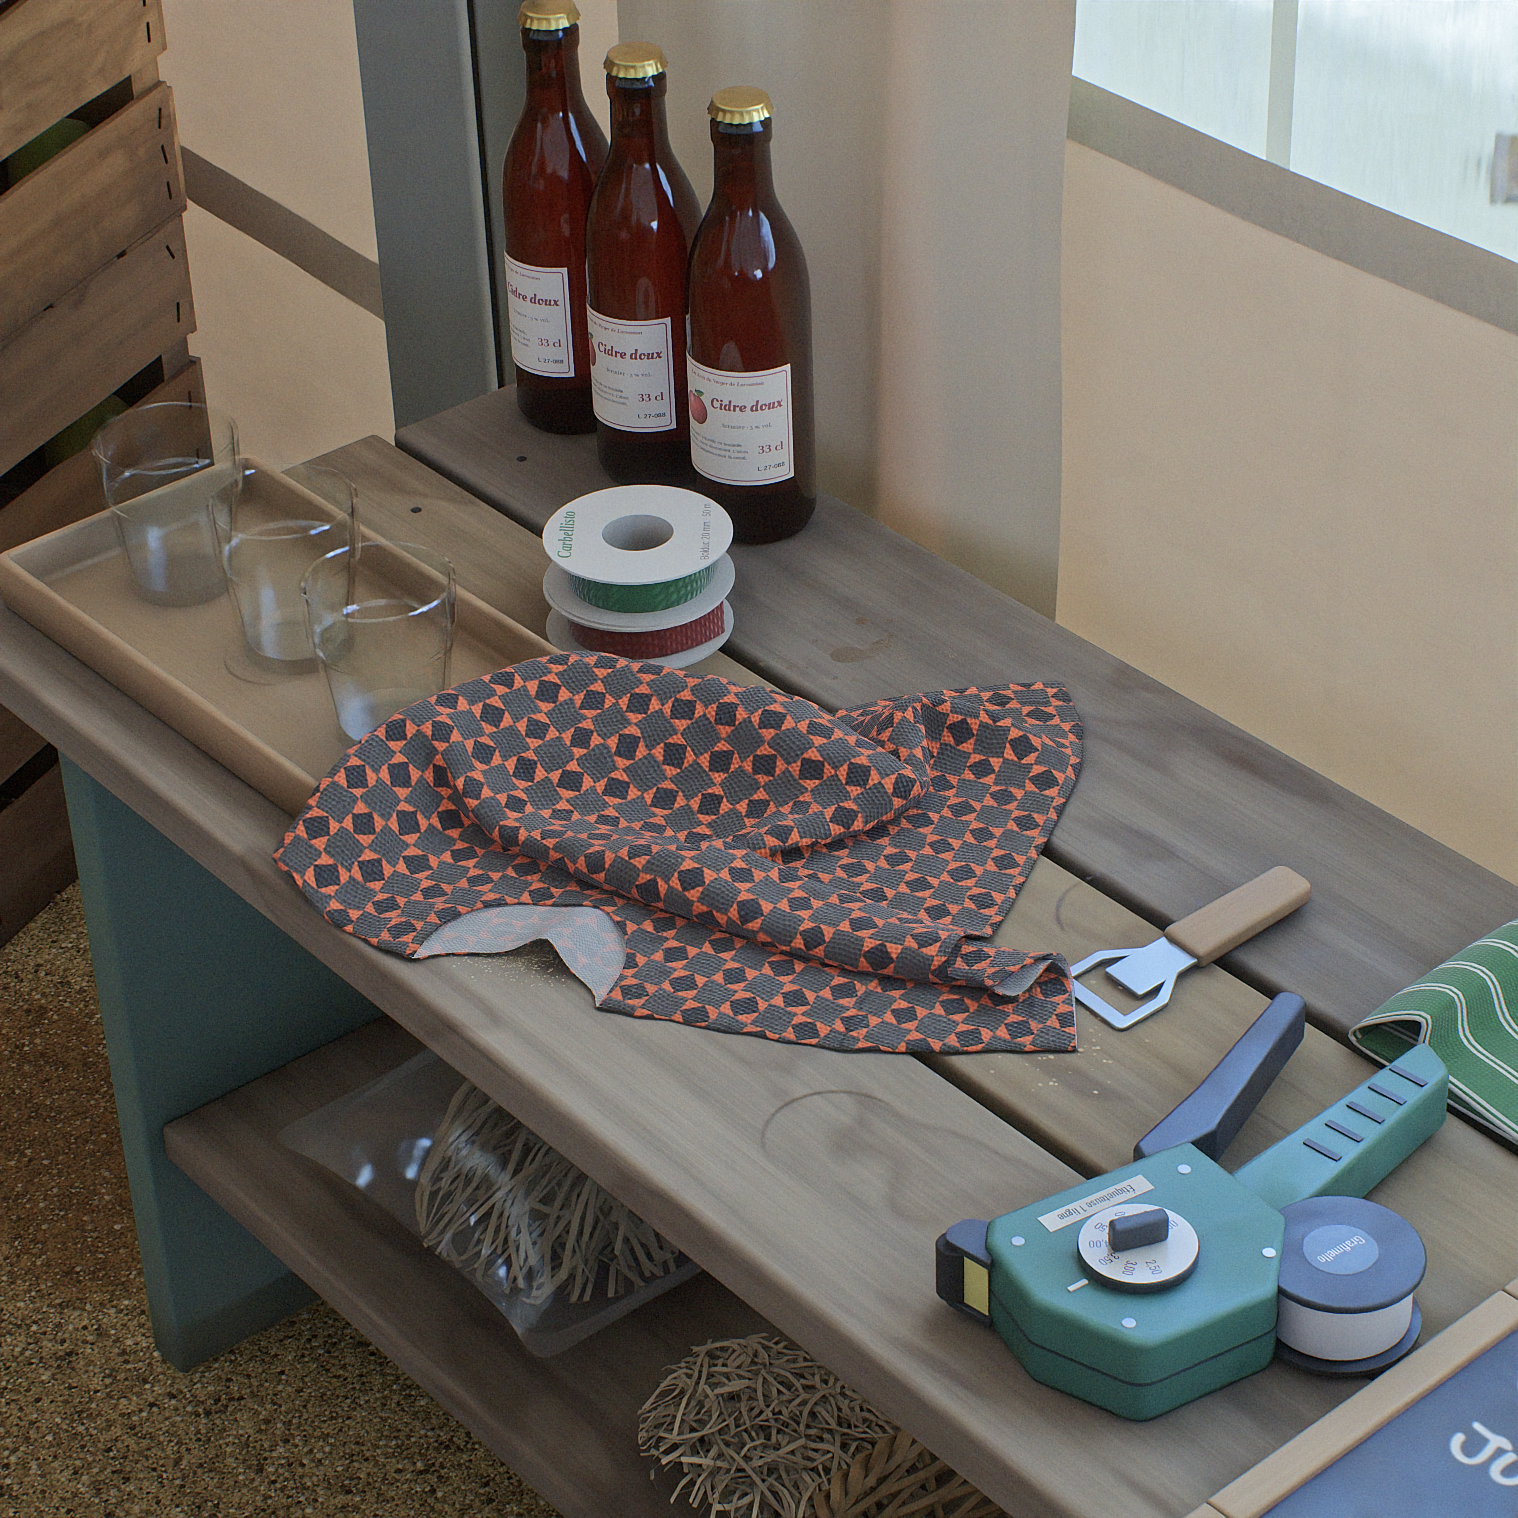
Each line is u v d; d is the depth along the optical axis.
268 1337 2.076
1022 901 1.626
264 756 1.691
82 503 2.351
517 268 1.930
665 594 1.777
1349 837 1.657
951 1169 1.481
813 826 1.647
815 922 1.589
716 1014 1.563
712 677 1.699
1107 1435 1.357
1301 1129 1.441
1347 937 1.597
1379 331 1.713
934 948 1.567
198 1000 1.944
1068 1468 1.344
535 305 1.935
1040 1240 1.385
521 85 2.157
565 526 1.802
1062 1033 1.545
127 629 1.822
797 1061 1.540
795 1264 1.438
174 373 2.418
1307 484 1.790
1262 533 1.829
